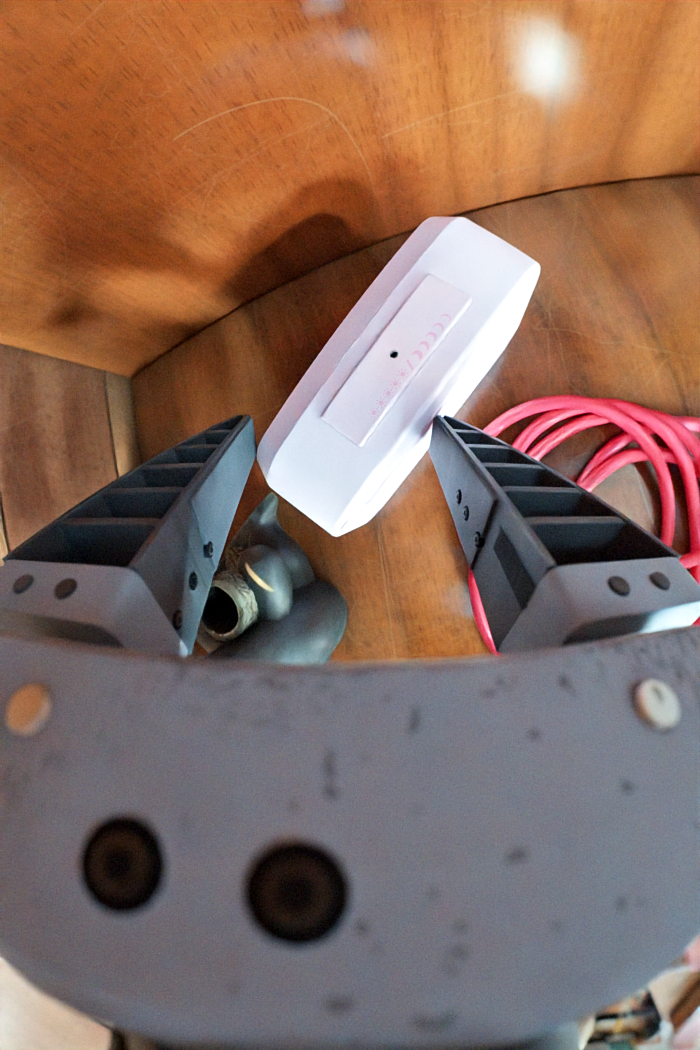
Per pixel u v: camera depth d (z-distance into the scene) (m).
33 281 0.110
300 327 0.189
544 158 0.112
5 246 0.084
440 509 0.176
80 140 0.062
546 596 0.053
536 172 0.122
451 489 0.104
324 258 0.177
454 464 0.101
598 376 0.144
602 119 0.083
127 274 0.137
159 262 0.139
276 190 0.119
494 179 0.129
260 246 0.153
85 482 0.188
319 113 0.084
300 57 0.059
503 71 0.067
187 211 0.115
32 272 0.105
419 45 0.058
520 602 0.061
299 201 0.129
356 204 0.139
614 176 0.118
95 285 0.134
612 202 0.124
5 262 0.091
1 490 0.133
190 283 0.164
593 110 0.079
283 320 0.191
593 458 0.146
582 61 0.056
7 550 0.131
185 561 0.070
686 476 0.126
